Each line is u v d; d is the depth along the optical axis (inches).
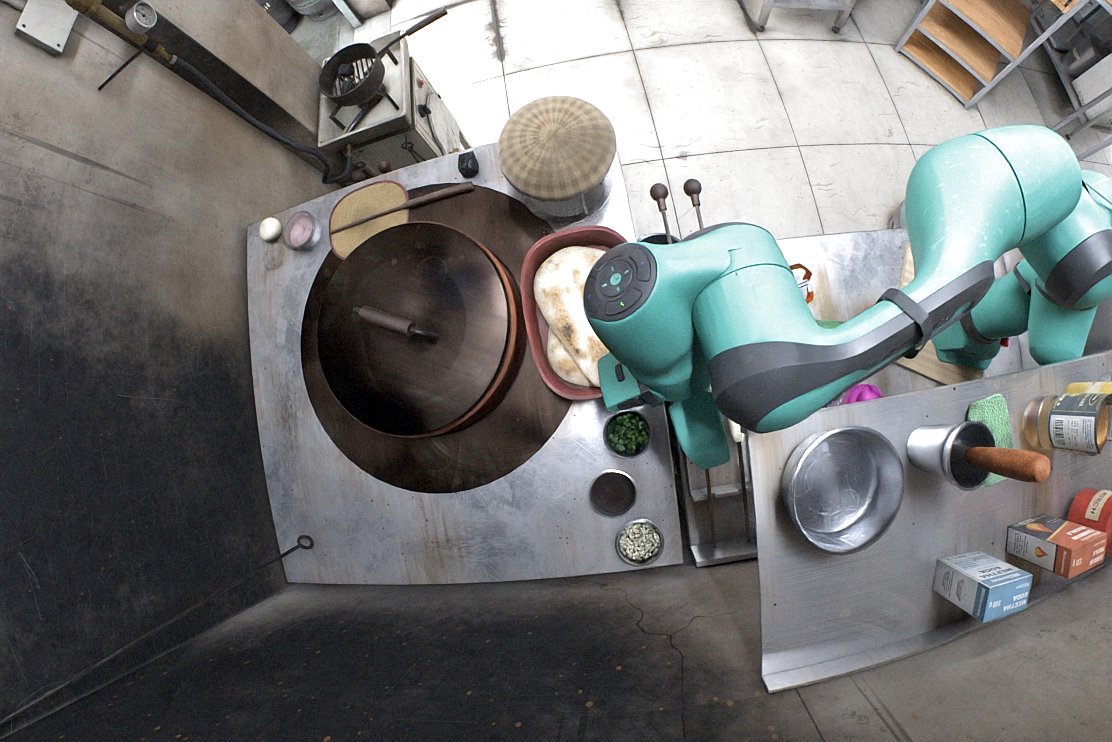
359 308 27.65
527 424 32.49
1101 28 36.89
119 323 23.36
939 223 10.14
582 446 31.91
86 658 15.93
